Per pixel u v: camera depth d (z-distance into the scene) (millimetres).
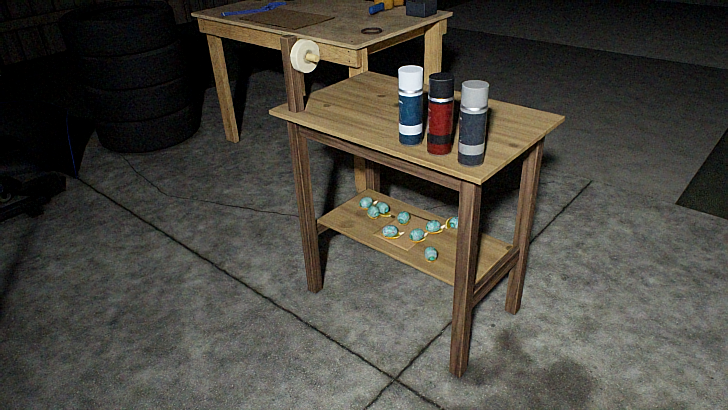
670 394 1703
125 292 2228
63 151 3125
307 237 2032
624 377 1766
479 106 1299
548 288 2152
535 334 1943
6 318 2120
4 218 2764
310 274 2132
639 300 2073
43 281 2310
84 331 2042
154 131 3308
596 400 1695
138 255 2446
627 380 1756
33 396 1790
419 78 1409
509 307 2029
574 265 2269
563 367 1811
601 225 2512
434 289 2172
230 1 6741
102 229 2641
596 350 1869
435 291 2161
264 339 1972
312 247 2063
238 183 2989
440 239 1910
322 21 2736
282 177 3029
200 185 2985
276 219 2660
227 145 3421
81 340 2002
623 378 1763
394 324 2012
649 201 2674
